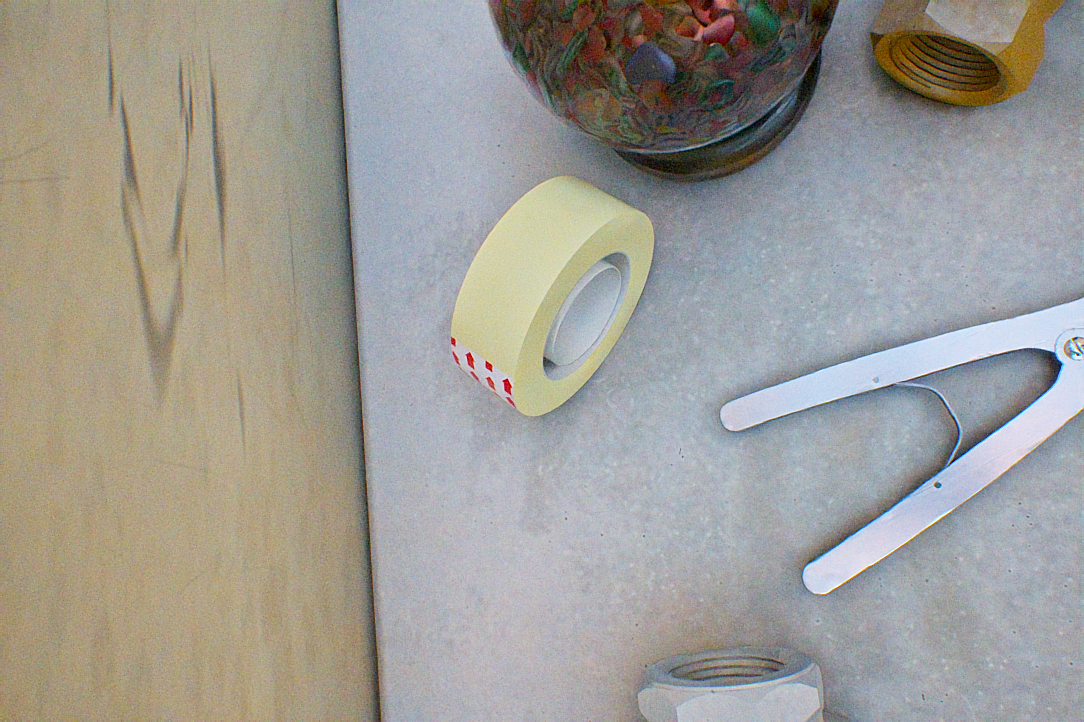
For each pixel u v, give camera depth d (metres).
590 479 0.208
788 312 0.196
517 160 0.230
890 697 0.176
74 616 0.146
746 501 0.193
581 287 0.174
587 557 0.205
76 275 0.159
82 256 0.161
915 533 0.173
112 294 0.166
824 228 0.196
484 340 0.169
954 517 0.176
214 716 0.172
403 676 0.219
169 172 0.187
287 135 0.234
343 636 0.218
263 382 0.205
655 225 0.212
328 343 0.235
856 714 0.178
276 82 0.233
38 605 0.140
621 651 0.198
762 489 0.192
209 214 0.198
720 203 0.206
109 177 0.171
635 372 0.208
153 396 0.172
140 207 0.177
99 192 0.168
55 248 0.156
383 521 0.228
